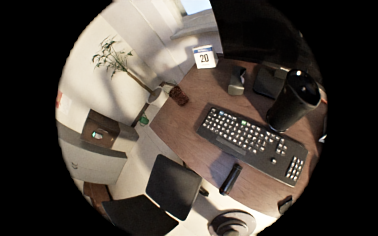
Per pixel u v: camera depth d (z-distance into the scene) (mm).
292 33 99
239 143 278
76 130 870
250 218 446
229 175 242
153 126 513
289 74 127
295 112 131
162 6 423
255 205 171
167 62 1121
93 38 636
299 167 144
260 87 329
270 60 233
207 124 363
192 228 608
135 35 837
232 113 352
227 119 333
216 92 431
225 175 265
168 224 347
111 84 1226
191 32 511
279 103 177
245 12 150
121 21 620
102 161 1093
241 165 258
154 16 490
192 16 484
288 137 218
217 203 705
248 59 294
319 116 153
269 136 245
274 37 159
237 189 226
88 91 941
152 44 891
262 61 260
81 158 749
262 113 298
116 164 1339
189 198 490
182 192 525
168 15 503
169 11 485
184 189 530
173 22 567
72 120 781
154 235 210
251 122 304
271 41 178
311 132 166
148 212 401
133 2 342
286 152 195
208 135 341
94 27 525
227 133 311
